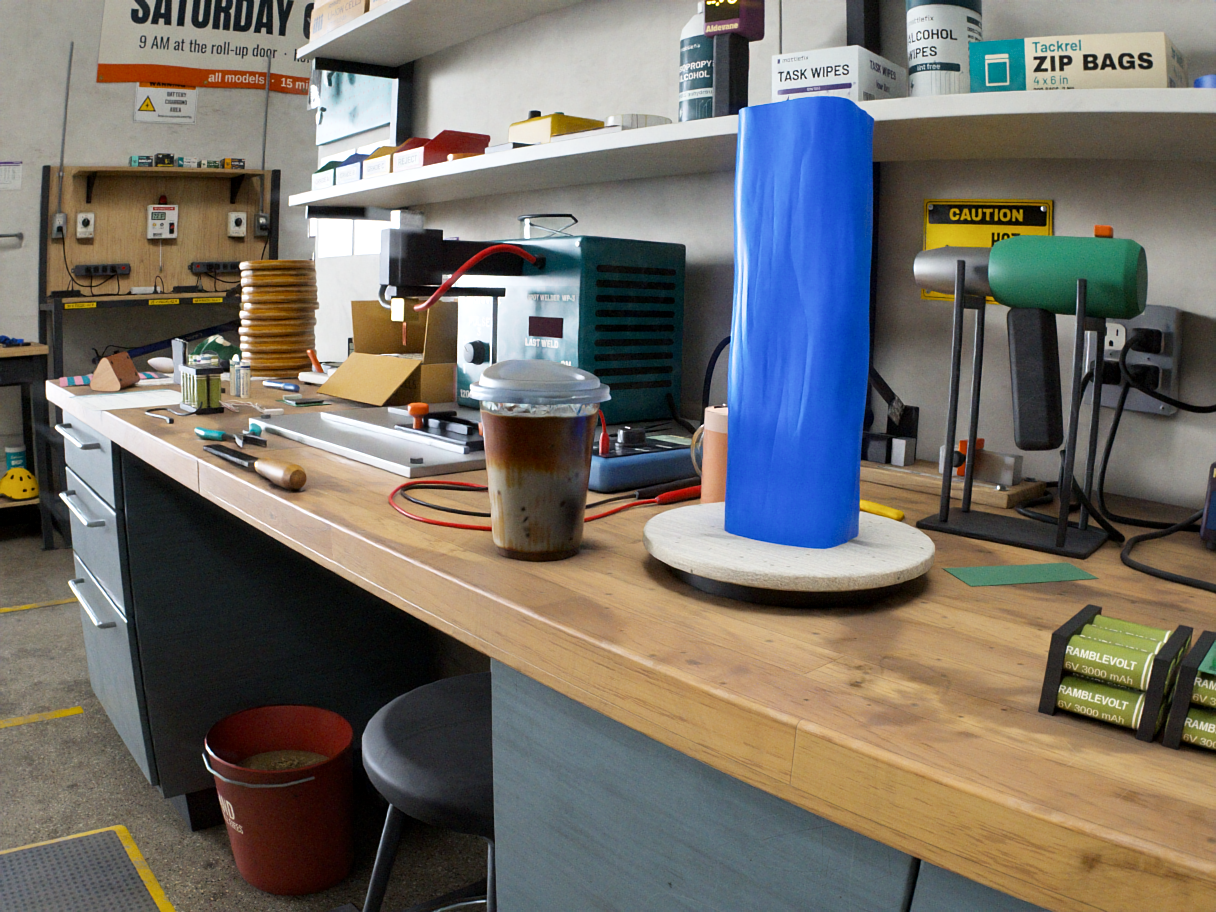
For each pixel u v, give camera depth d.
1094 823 0.318
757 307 0.622
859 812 0.400
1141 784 0.344
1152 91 0.653
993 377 1.090
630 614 0.570
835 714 0.431
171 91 4.224
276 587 1.807
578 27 1.576
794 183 0.594
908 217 1.153
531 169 1.361
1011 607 0.587
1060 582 0.642
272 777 1.503
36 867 1.489
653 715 0.496
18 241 3.836
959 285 0.766
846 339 0.600
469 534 0.747
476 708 1.065
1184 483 0.916
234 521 1.727
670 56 1.424
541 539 0.672
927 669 0.485
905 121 0.854
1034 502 0.905
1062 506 0.712
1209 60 0.821
